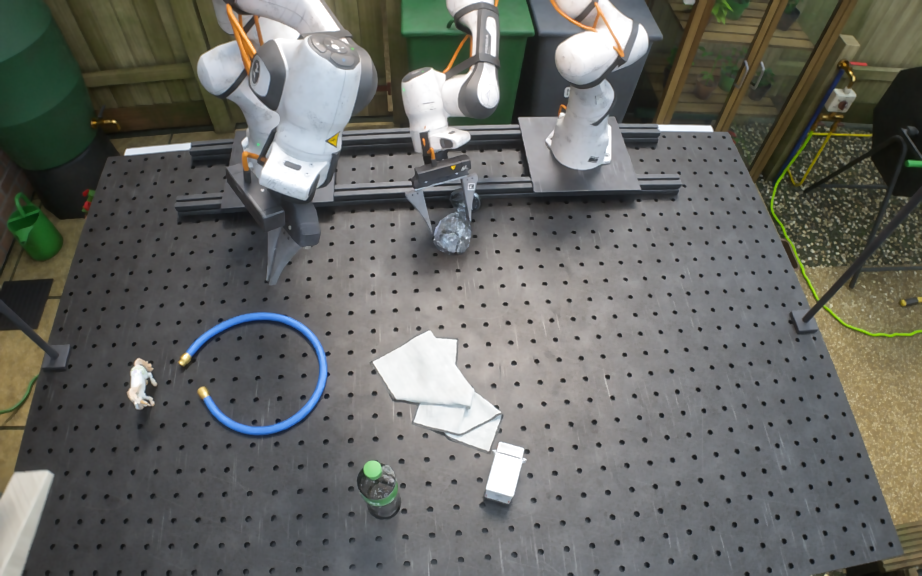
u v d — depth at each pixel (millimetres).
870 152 2377
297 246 825
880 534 1129
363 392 1270
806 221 2815
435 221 1529
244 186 761
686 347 1361
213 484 1145
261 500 1135
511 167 1644
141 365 1219
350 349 1324
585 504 1159
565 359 1333
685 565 1097
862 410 2260
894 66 2913
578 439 1233
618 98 2320
